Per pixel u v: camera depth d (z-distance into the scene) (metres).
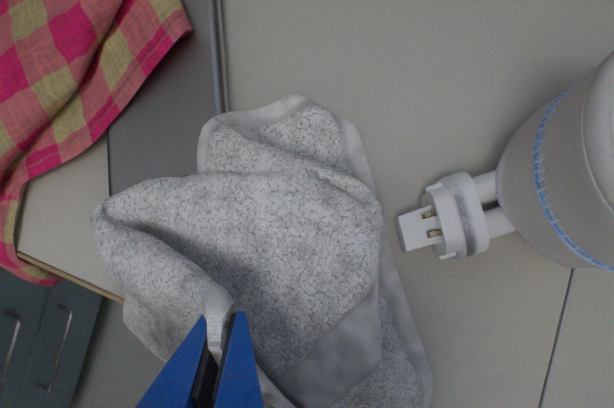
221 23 0.240
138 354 1.135
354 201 0.182
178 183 0.196
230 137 0.201
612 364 0.205
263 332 0.187
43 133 0.237
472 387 0.210
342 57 0.237
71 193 0.242
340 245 0.173
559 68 0.225
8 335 0.766
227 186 0.184
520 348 0.210
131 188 0.195
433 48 0.232
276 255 0.178
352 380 0.181
